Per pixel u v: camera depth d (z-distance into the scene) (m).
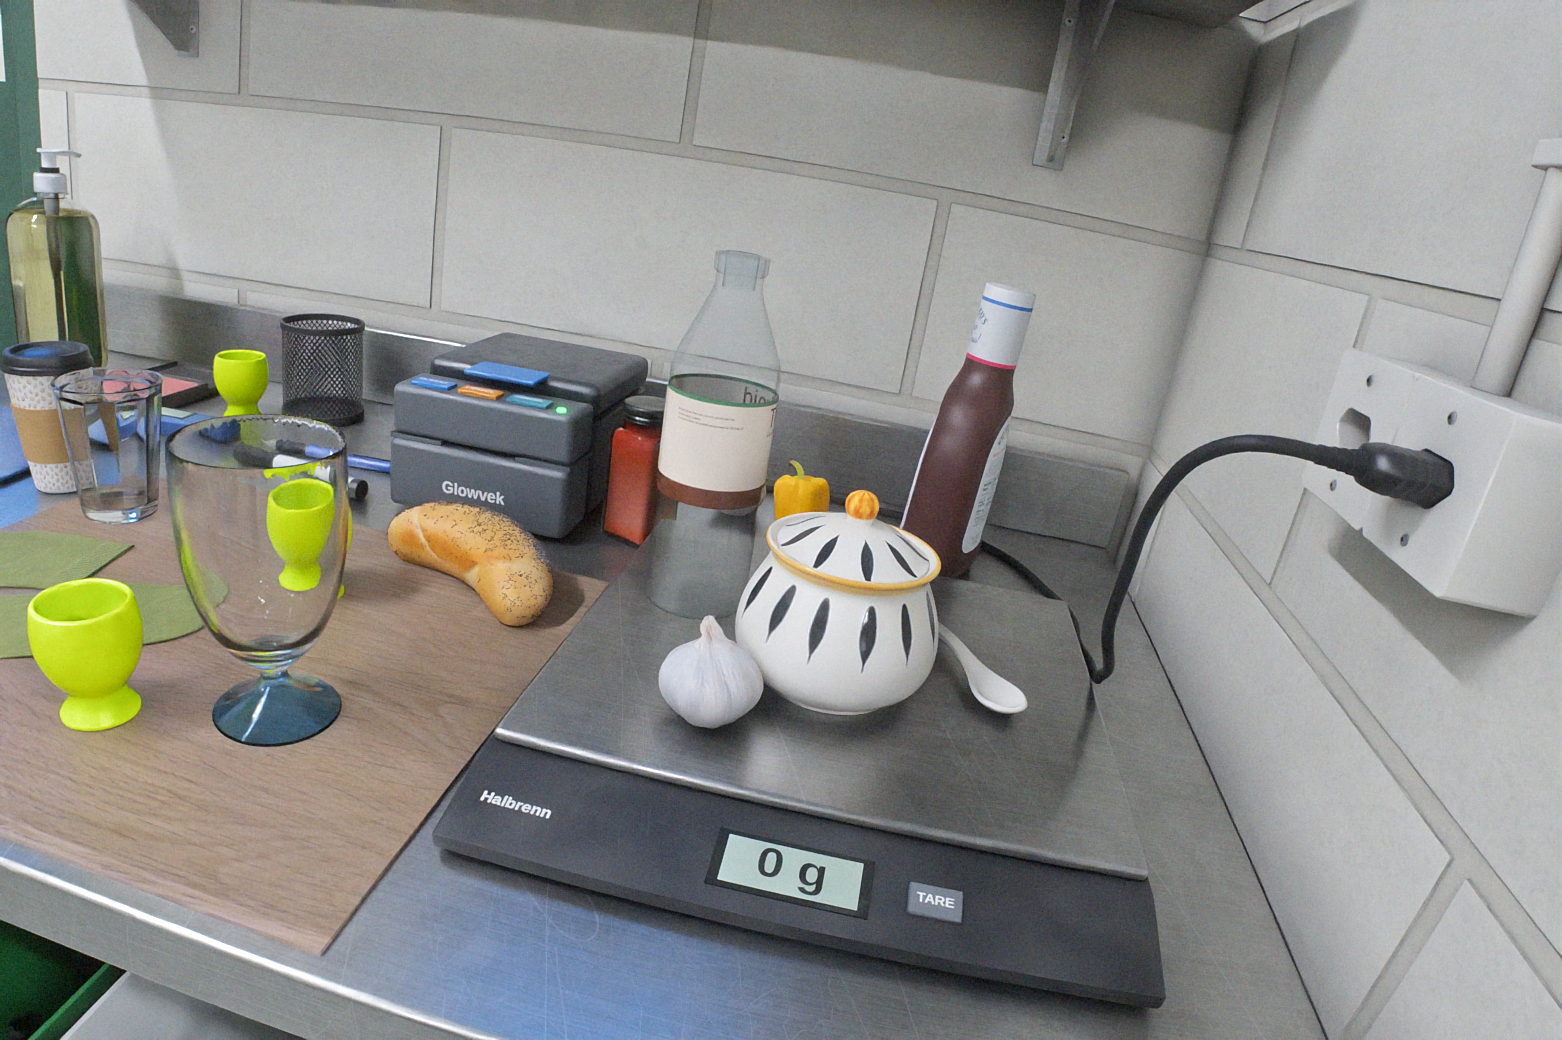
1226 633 0.605
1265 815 0.491
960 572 0.748
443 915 0.347
